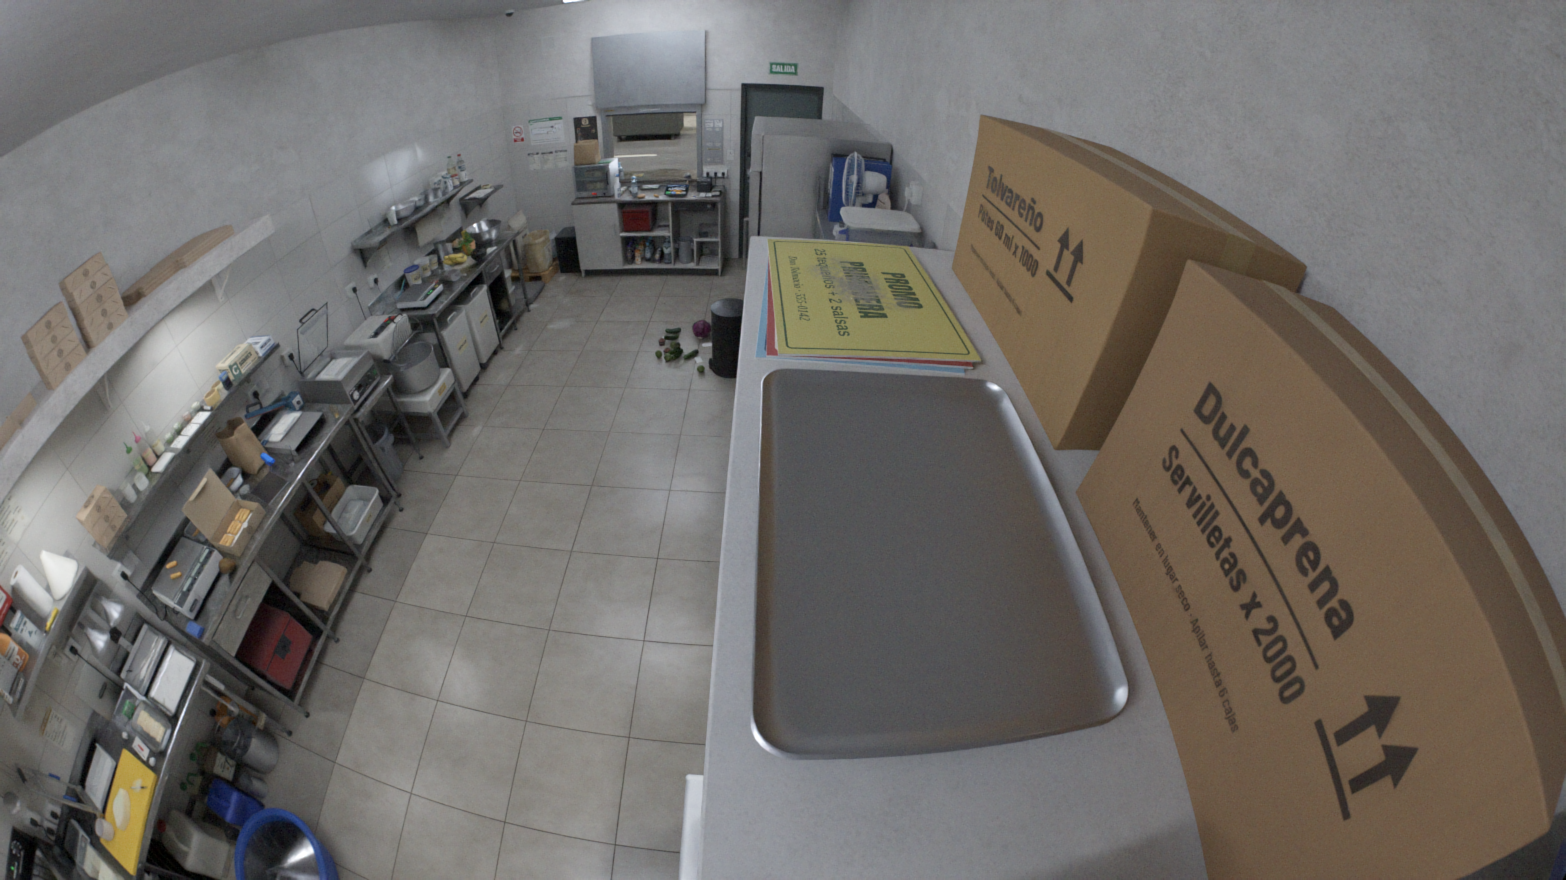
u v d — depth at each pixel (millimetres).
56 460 769
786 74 4572
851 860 256
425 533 2877
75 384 706
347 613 2365
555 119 4857
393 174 3210
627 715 2175
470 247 3954
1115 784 272
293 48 1791
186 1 516
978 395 601
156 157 1116
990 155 711
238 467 1906
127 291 1040
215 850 931
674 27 4244
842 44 3935
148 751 805
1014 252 650
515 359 4336
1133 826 242
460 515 3010
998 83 1180
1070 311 515
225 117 1488
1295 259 356
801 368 655
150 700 967
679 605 2654
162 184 1208
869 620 382
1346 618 155
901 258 917
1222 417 288
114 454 1128
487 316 4080
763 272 868
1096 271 459
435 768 1825
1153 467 372
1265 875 140
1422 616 100
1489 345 122
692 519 3099
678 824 1798
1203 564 297
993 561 422
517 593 2631
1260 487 247
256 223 1576
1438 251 172
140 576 1225
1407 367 233
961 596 396
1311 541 196
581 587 2698
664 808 1849
